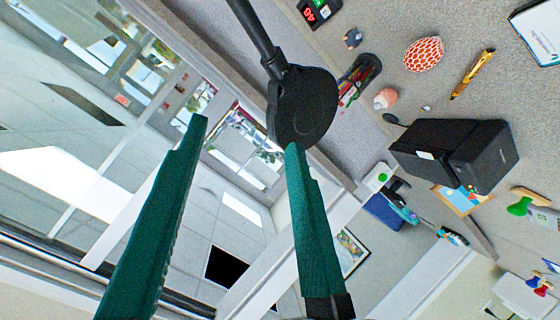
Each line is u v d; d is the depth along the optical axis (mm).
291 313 2298
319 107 247
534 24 208
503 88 300
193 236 2213
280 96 201
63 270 580
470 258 936
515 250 731
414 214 1166
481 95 334
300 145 154
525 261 746
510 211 440
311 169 4956
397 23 335
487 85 313
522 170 403
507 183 467
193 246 2078
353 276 2232
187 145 102
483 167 350
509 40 247
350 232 2662
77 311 595
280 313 2158
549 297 824
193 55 515
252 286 721
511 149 357
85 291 584
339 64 553
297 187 132
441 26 290
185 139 105
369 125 647
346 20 407
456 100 379
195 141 107
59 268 577
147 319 56
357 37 403
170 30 461
